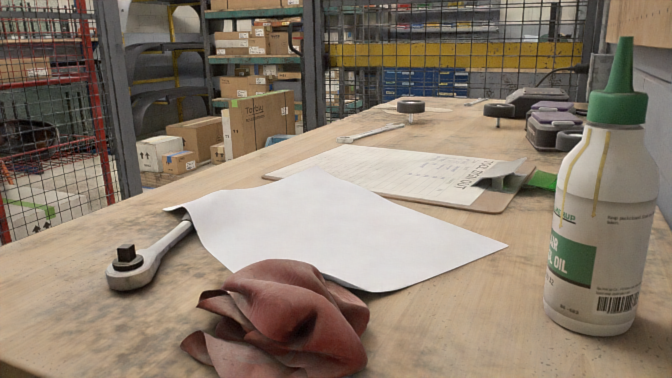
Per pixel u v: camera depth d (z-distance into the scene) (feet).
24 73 6.663
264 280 0.983
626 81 0.860
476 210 1.638
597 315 0.924
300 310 0.820
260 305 0.873
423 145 2.686
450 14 17.558
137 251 1.249
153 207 1.750
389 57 5.473
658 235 1.419
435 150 2.561
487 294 1.114
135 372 0.867
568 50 4.724
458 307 1.063
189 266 1.282
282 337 0.829
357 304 0.949
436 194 1.793
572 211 0.911
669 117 1.828
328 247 1.377
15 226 6.556
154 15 19.688
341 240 1.424
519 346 0.922
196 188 1.970
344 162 2.285
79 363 0.893
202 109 23.024
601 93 0.869
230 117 11.642
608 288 0.905
